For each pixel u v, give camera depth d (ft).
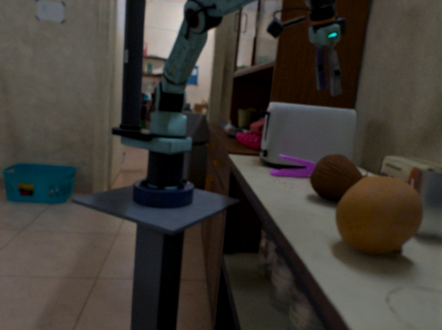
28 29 9.961
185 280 6.547
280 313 3.142
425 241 1.903
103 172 10.963
